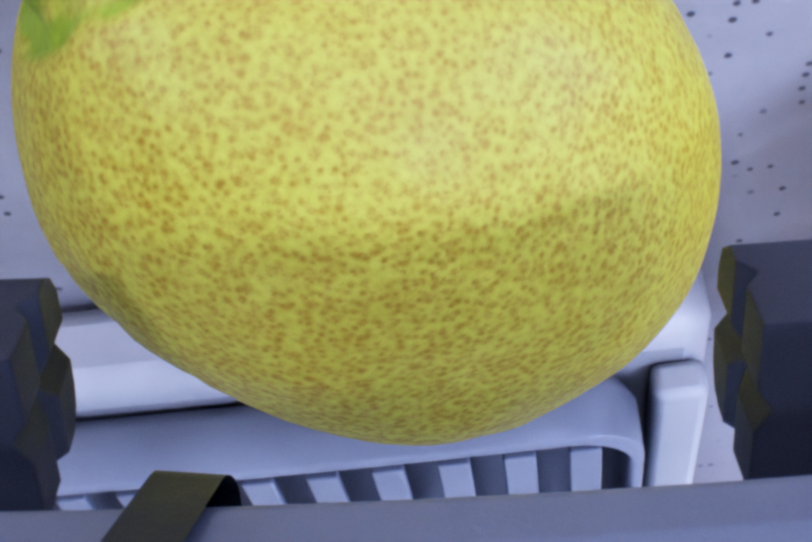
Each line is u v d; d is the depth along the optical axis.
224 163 0.136
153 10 0.136
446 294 0.144
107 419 0.267
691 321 0.258
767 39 0.220
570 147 0.144
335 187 0.136
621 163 0.149
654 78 0.152
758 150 0.246
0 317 0.124
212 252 0.141
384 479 0.263
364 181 0.136
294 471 0.257
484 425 0.166
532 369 0.157
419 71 0.135
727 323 0.135
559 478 0.300
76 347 0.267
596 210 0.148
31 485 0.124
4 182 0.240
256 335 0.146
